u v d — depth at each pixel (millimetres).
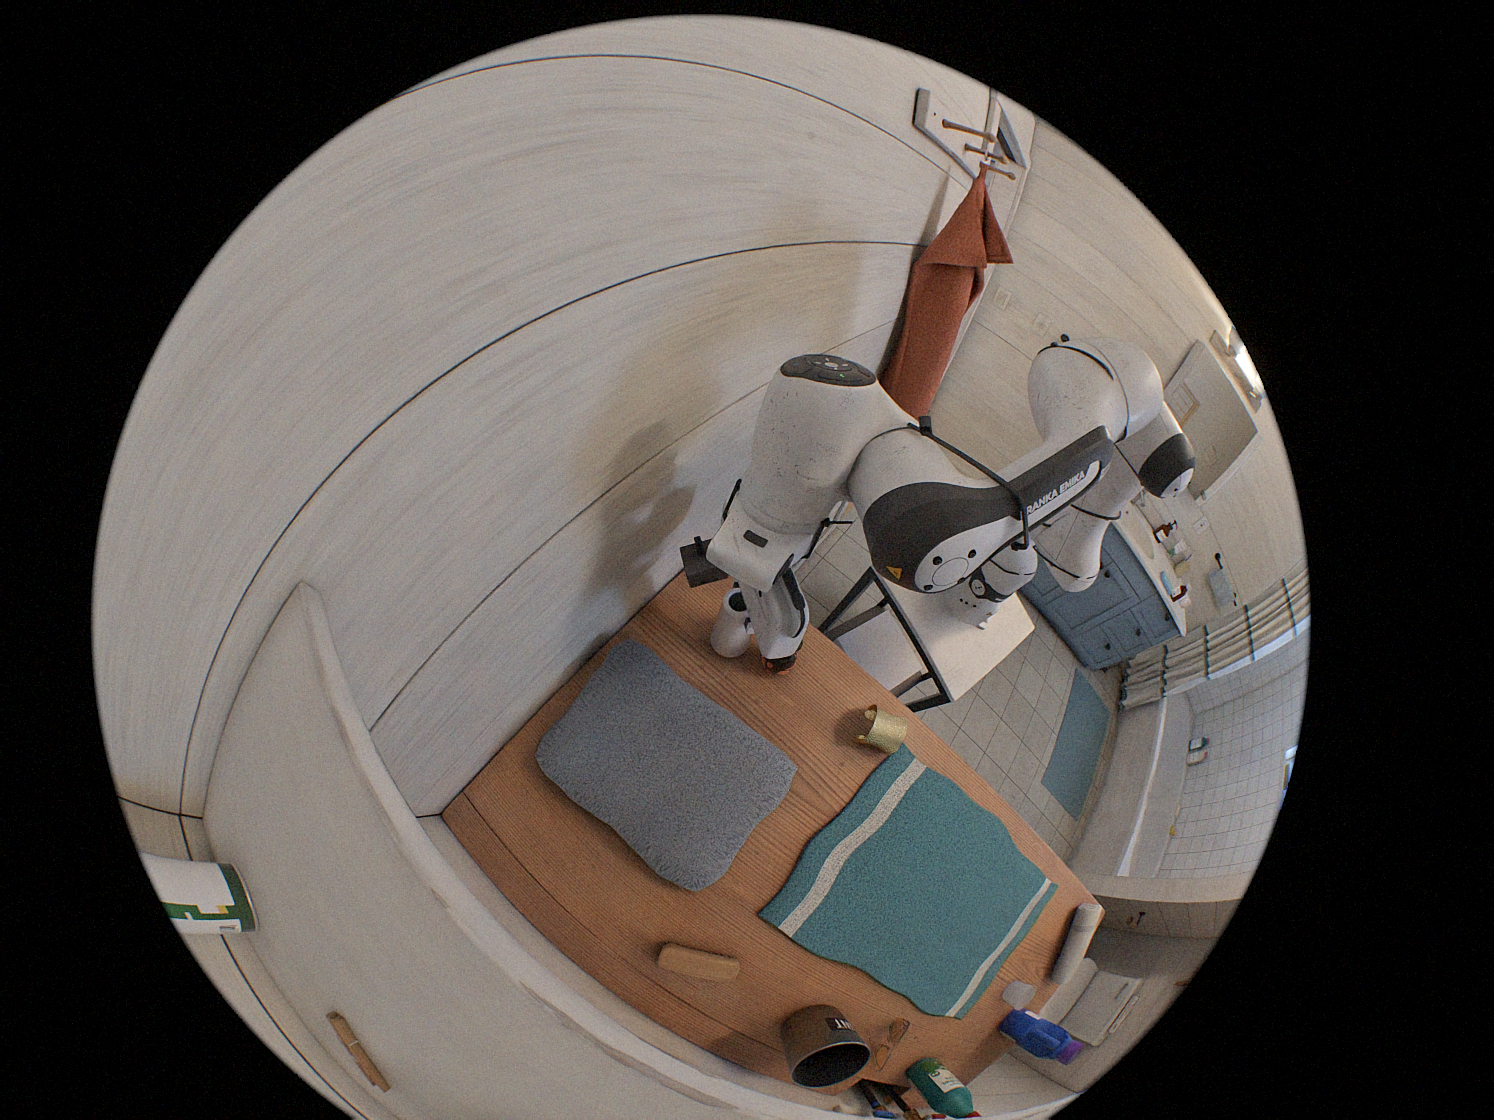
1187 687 732
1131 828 744
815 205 201
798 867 465
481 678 384
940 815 487
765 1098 64
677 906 454
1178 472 129
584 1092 56
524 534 304
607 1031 80
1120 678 1422
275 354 54
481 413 191
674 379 305
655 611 620
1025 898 401
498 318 148
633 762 484
